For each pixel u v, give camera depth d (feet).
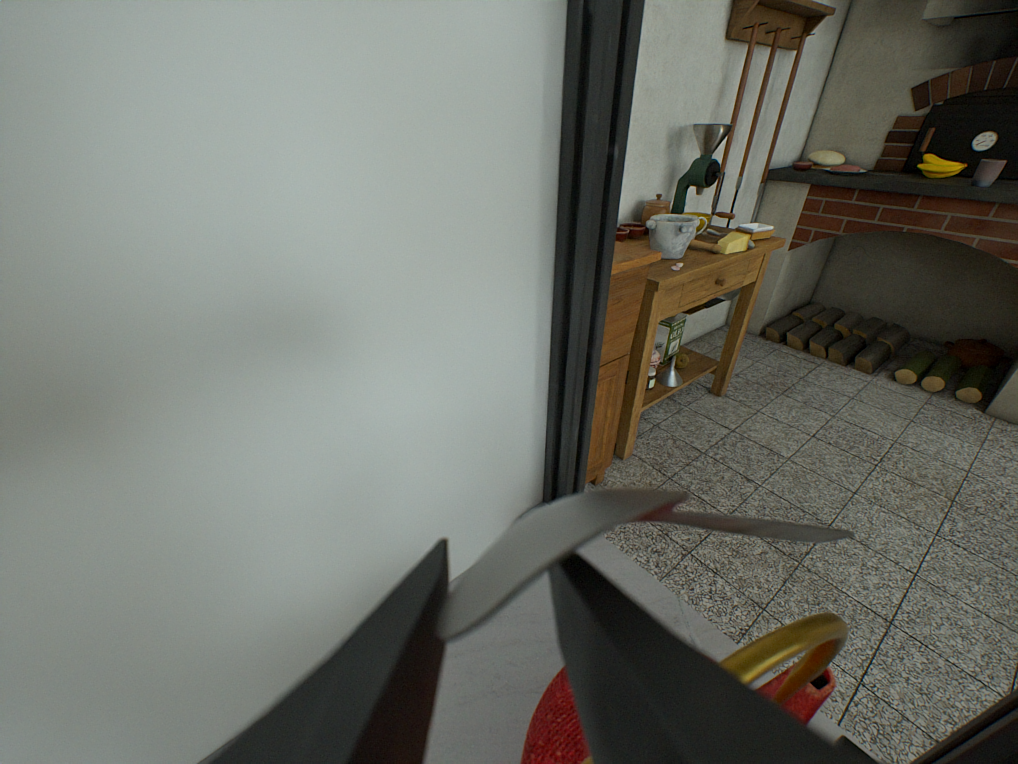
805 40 6.468
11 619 0.579
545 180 0.868
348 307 0.708
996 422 6.691
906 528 4.983
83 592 0.624
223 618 0.798
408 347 0.818
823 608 4.179
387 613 0.220
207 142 0.509
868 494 5.429
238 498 0.720
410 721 0.206
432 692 0.245
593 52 0.730
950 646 3.878
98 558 0.618
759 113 6.535
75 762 0.725
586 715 0.235
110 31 0.427
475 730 0.955
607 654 0.199
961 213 6.333
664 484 5.581
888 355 8.356
